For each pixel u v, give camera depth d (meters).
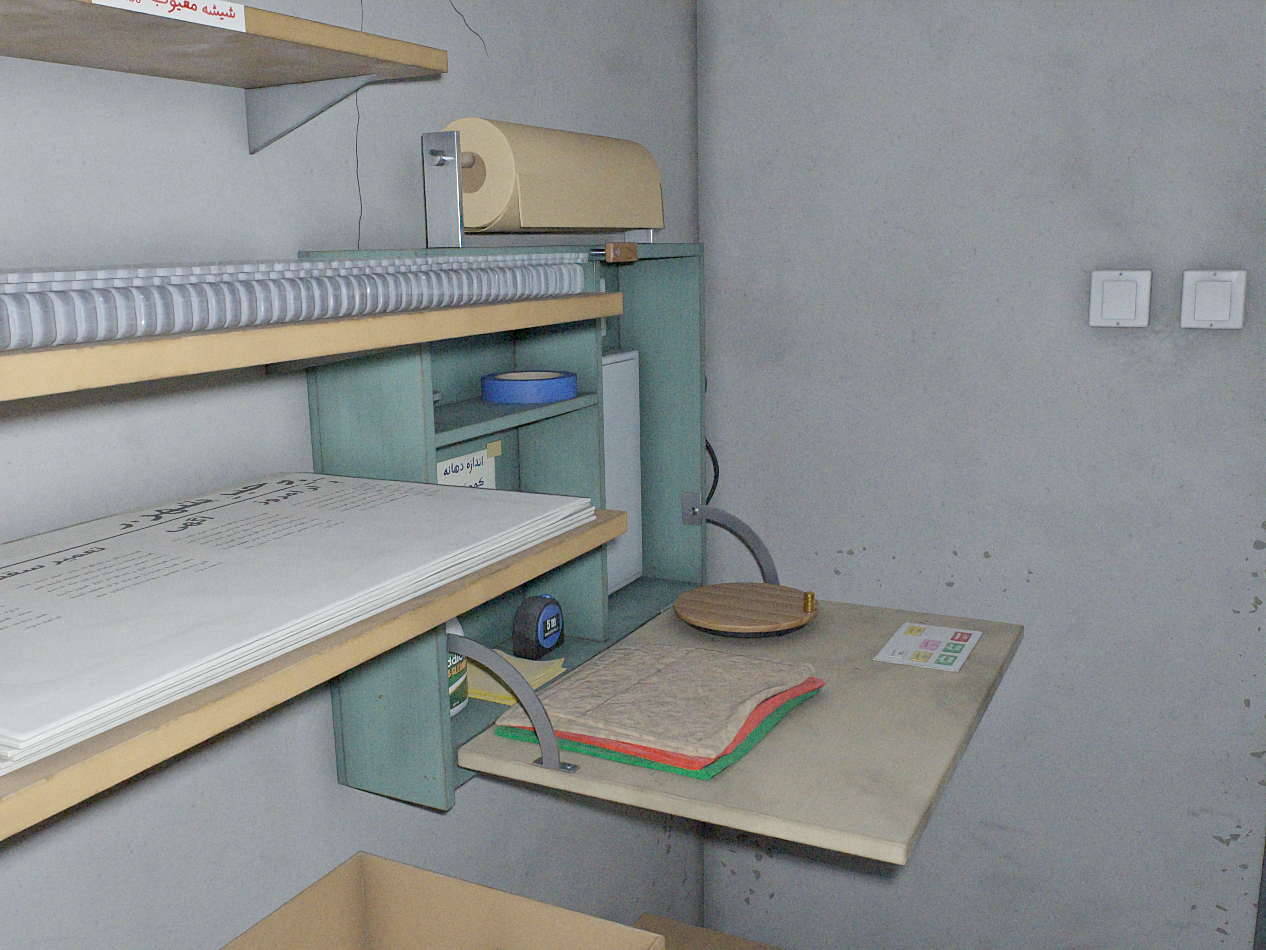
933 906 1.955
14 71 0.829
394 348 1.001
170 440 0.982
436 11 1.260
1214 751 1.701
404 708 1.145
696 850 2.114
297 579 0.727
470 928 1.106
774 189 1.850
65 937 0.921
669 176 1.808
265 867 1.120
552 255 1.247
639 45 1.687
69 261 0.882
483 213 1.178
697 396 1.633
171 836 1.013
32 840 0.888
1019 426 1.744
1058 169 1.652
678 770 1.080
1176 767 1.730
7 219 0.833
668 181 1.806
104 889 0.952
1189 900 1.757
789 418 1.911
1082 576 1.743
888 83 1.738
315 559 0.773
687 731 1.120
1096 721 1.773
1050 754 1.815
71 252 0.883
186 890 1.032
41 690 0.546
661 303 1.631
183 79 0.958
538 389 1.303
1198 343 1.611
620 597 1.629
